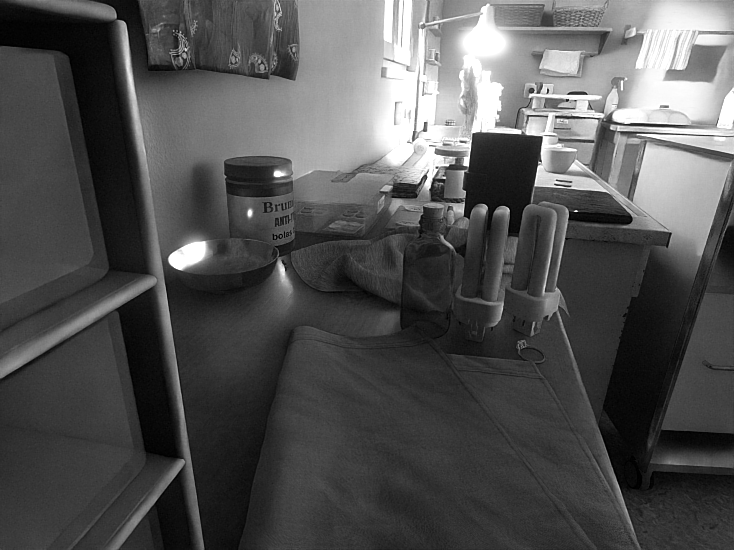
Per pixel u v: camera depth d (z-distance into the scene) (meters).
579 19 2.742
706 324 1.040
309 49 0.811
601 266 0.870
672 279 1.112
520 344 0.350
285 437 0.239
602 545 0.200
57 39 0.109
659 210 1.177
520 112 3.103
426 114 2.748
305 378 0.288
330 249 0.529
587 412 0.287
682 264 1.077
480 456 0.243
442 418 0.270
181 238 0.503
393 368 0.318
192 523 0.163
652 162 1.218
